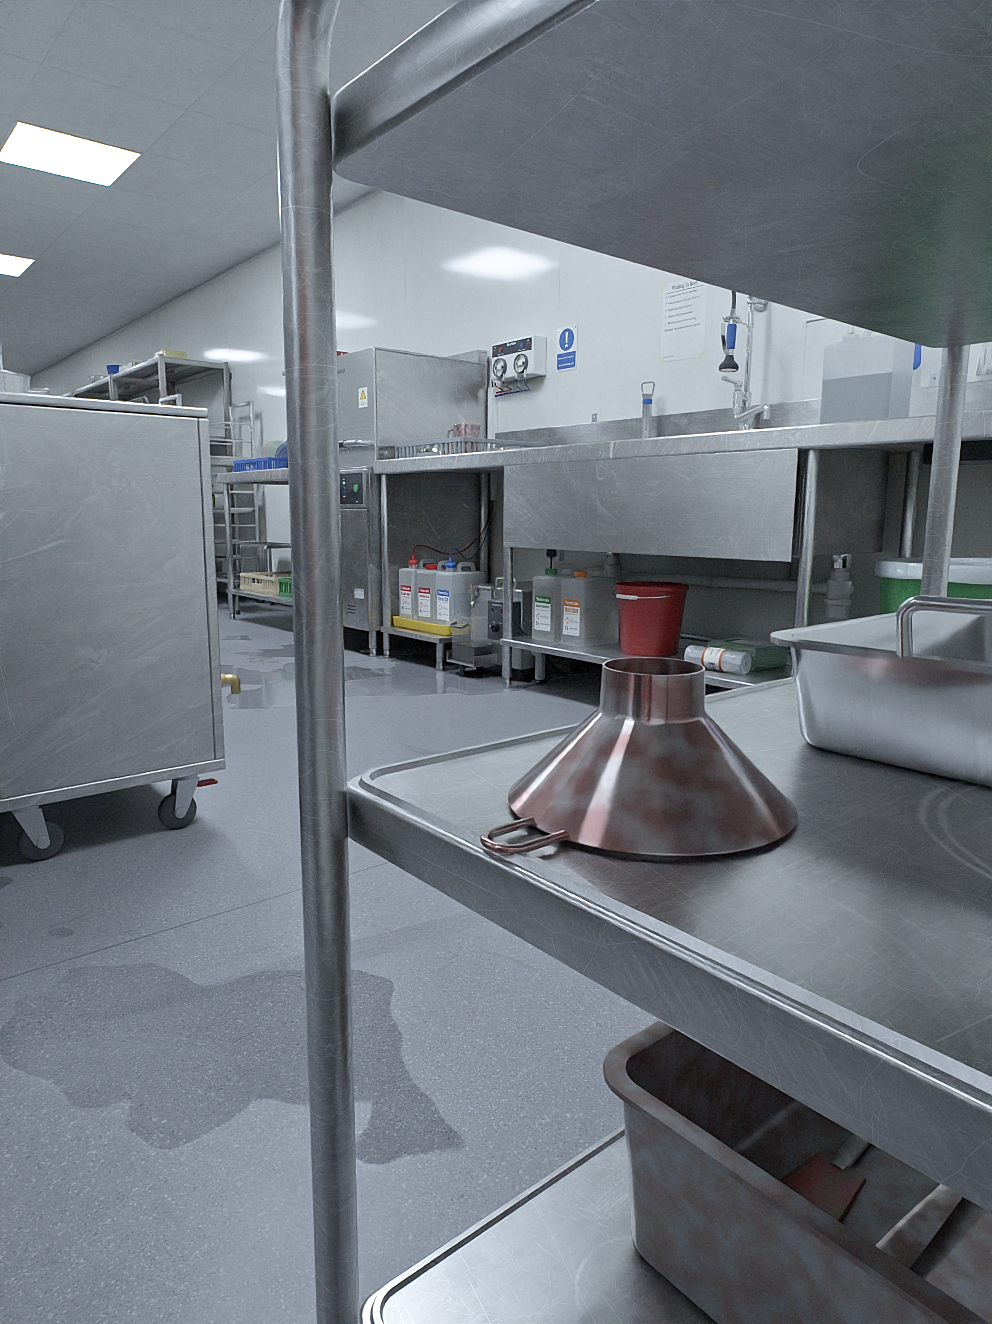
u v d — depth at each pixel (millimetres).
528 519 3039
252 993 1197
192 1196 842
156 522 1661
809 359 2890
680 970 284
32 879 1563
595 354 3633
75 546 1573
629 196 442
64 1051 1066
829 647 492
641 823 368
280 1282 748
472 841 377
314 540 411
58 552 1556
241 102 3752
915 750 479
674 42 297
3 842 1736
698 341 3225
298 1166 881
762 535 2316
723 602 3258
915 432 1976
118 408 1590
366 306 4963
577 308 3686
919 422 1967
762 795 393
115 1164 882
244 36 3231
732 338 2905
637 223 483
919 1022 245
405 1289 534
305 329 395
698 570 3333
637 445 2618
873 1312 420
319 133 385
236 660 3868
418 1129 935
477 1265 551
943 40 295
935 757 471
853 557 2841
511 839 381
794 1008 253
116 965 1269
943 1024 244
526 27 295
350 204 4975
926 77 320
